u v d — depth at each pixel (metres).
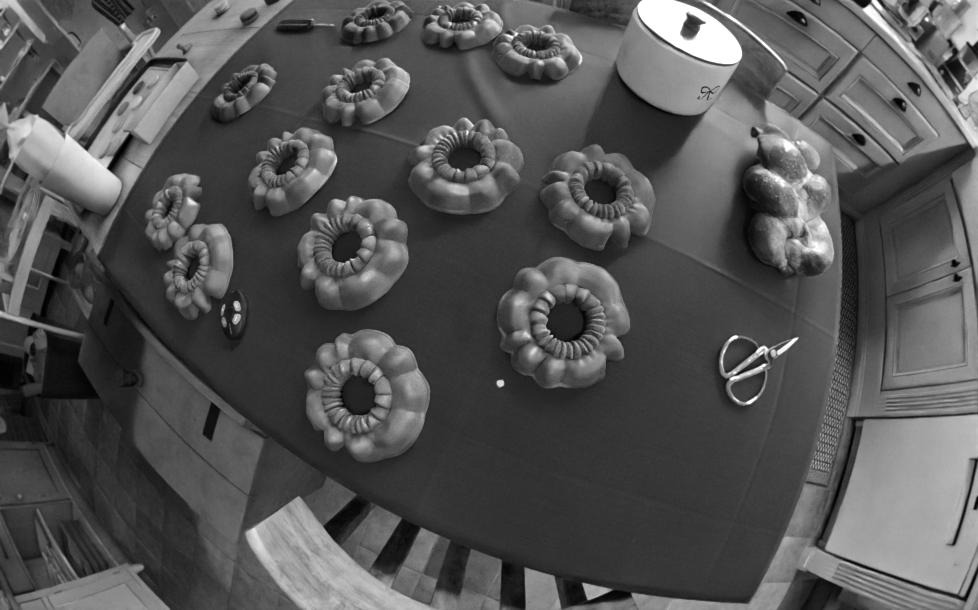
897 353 0.788
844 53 0.604
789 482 0.264
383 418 0.269
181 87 0.399
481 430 0.287
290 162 0.360
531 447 0.284
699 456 0.279
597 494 0.271
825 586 0.728
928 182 0.686
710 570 0.242
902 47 0.399
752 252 0.336
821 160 0.380
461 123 0.347
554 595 0.833
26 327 0.785
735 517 0.258
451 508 0.267
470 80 0.392
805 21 0.607
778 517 0.253
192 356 0.295
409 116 0.375
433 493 0.271
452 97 0.384
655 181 0.355
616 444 0.284
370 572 0.273
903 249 0.854
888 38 0.419
